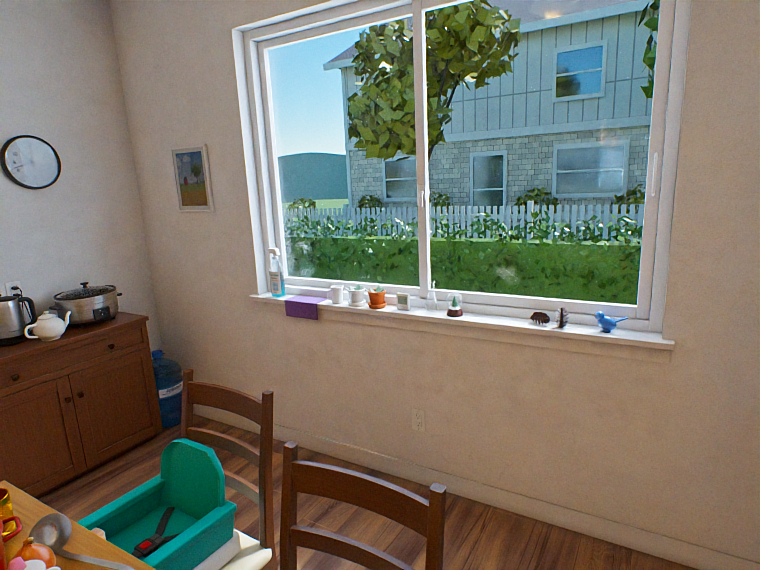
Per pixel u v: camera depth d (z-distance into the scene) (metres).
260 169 2.654
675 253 1.676
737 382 1.664
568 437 2.012
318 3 2.172
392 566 0.997
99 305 2.645
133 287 3.142
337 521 2.203
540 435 2.074
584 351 1.892
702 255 1.637
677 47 1.611
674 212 1.652
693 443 1.776
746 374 1.646
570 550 1.972
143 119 2.947
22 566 0.886
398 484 2.449
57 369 2.425
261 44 2.538
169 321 3.252
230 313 2.922
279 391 2.849
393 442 2.493
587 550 1.968
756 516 1.722
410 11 2.098
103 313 2.646
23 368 2.294
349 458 2.658
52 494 2.498
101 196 2.921
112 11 2.881
